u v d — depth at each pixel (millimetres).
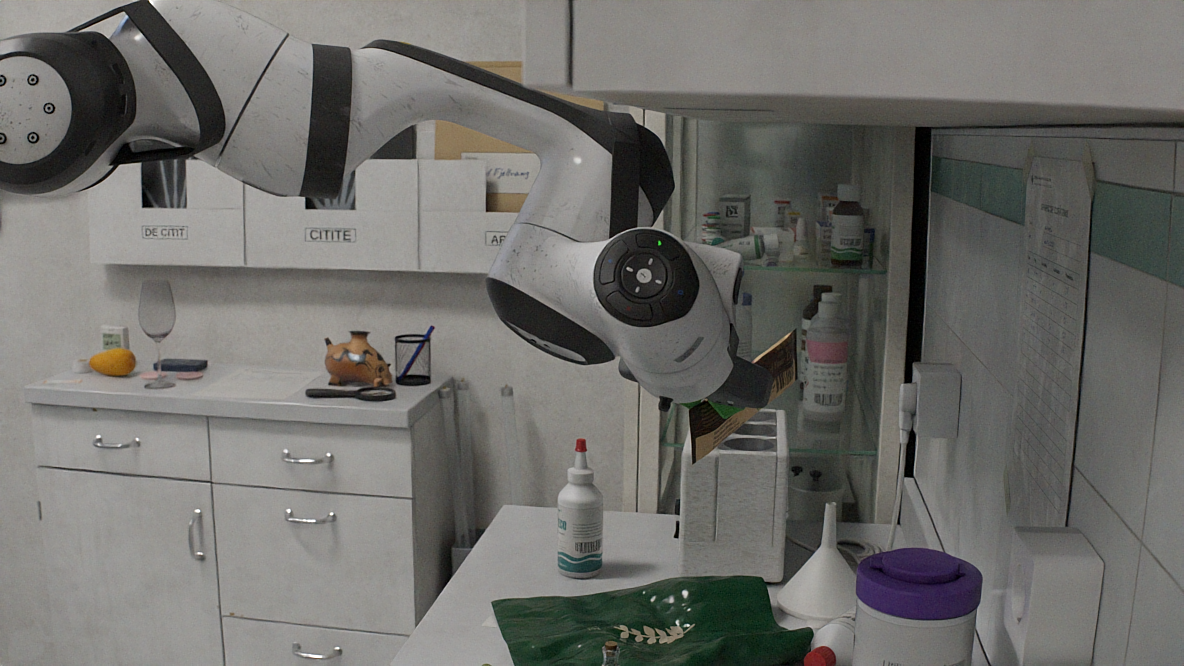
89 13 2696
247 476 2444
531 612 1346
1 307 2849
